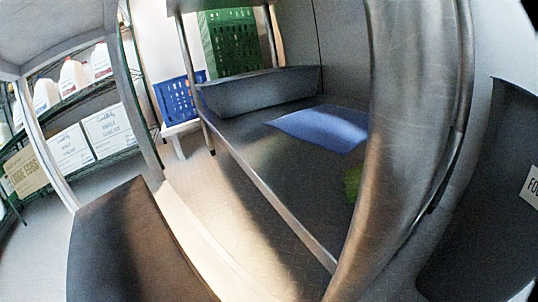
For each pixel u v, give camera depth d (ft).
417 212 0.210
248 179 2.576
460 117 0.804
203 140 4.325
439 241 0.969
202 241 1.158
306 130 1.310
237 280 0.873
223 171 2.888
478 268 0.311
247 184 2.476
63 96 2.008
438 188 0.538
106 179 3.449
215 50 3.159
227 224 1.891
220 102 1.861
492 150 0.320
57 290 0.941
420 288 0.733
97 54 2.072
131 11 2.983
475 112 0.751
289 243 1.547
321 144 1.080
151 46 3.647
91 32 1.032
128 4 2.764
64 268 1.272
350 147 0.984
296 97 2.222
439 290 0.561
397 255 1.109
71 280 0.516
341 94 2.364
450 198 1.167
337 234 0.529
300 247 1.484
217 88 1.753
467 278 0.368
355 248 0.320
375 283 0.986
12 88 1.567
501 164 0.249
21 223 2.057
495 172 0.286
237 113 1.994
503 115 0.218
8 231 1.656
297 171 0.889
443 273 0.557
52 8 0.382
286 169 0.923
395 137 0.183
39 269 1.100
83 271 0.589
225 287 0.840
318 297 1.043
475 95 0.702
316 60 2.529
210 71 3.946
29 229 1.885
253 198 2.202
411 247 1.109
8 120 1.939
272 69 3.043
